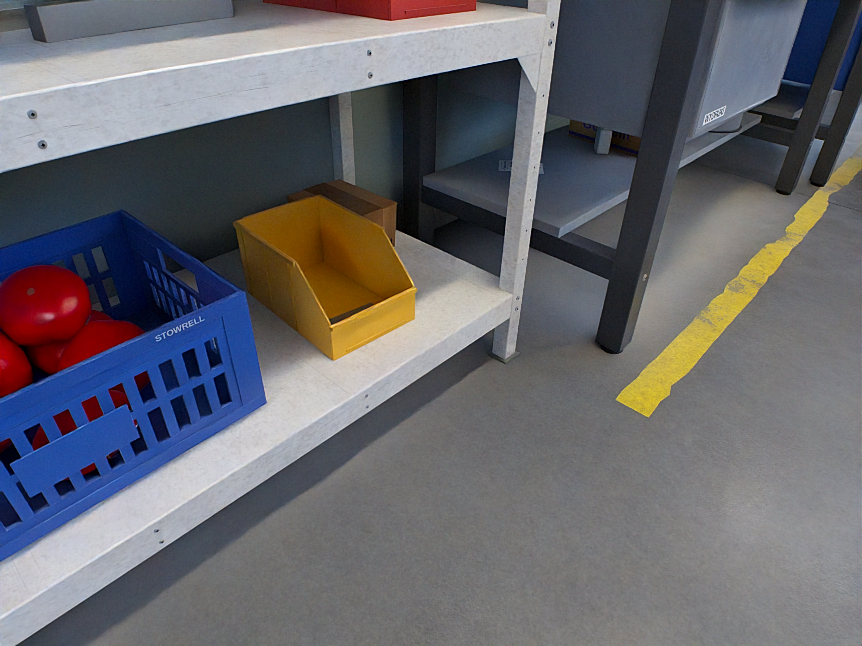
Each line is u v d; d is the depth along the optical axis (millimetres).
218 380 724
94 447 541
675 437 873
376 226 840
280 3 706
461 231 1425
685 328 1110
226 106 445
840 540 726
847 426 899
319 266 981
